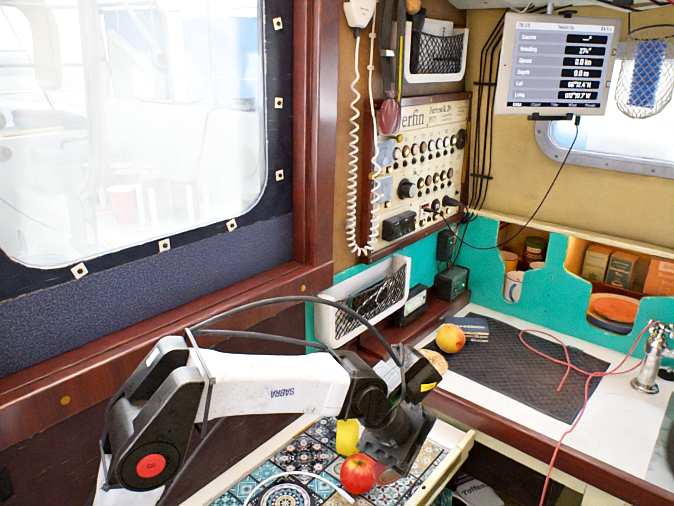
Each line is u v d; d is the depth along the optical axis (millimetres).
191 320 771
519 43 915
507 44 912
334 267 1054
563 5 1034
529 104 960
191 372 467
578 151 1191
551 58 934
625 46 974
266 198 901
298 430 1032
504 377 1152
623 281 1475
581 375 1162
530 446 941
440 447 995
